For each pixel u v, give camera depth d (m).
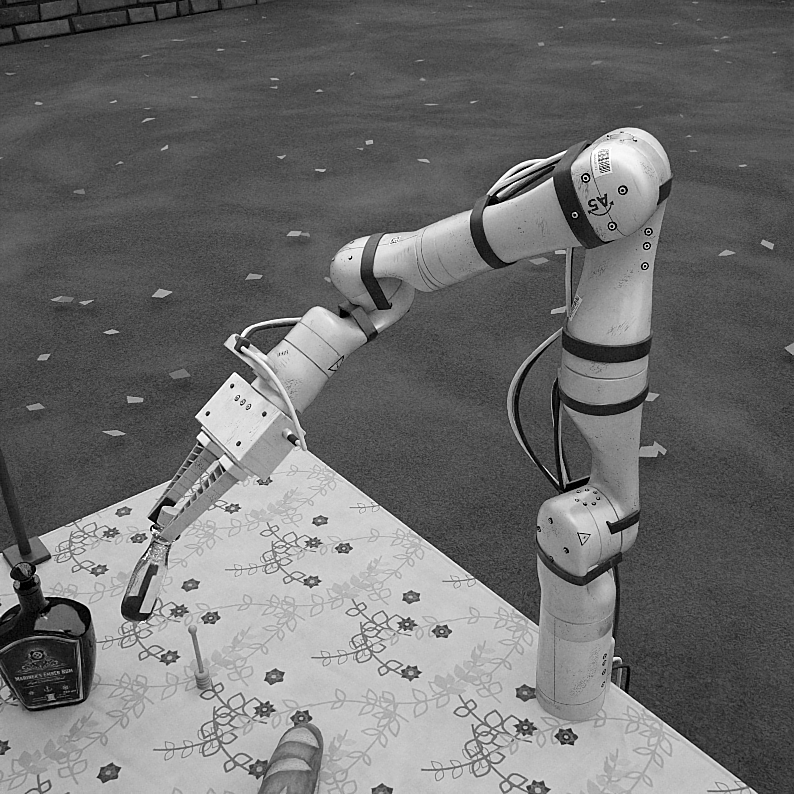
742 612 2.439
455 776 1.198
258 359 1.030
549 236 0.947
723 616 2.429
